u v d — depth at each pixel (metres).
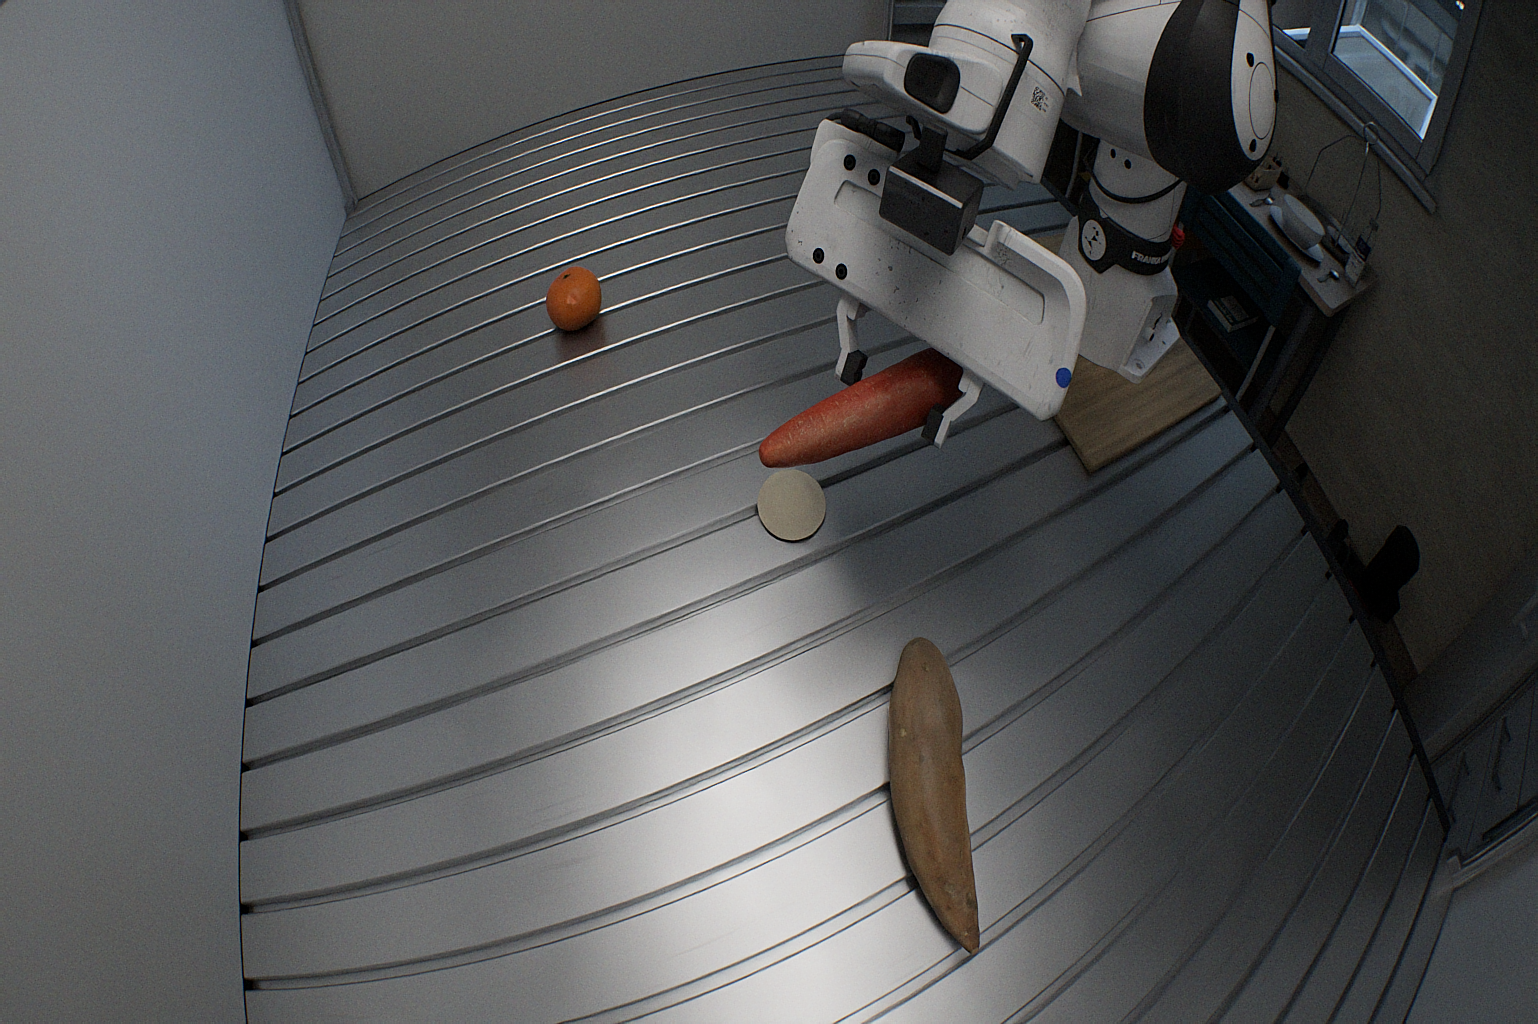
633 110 0.999
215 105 0.460
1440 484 0.850
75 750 0.190
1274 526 0.483
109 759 0.224
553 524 0.535
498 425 0.594
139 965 0.186
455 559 0.513
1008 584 0.476
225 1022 0.248
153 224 0.351
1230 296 1.292
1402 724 0.327
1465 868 0.193
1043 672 0.432
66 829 0.161
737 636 0.465
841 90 1.020
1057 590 0.479
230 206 0.506
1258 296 1.058
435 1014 0.309
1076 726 0.405
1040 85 0.252
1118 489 0.521
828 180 0.344
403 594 0.490
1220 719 0.397
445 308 0.712
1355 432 1.198
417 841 0.376
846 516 0.520
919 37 1.247
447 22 0.818
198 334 0.434
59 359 0.221
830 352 0.629
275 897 0.335
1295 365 1.425
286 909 0.331
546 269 0.740
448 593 0.491
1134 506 0.510
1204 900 0.312
